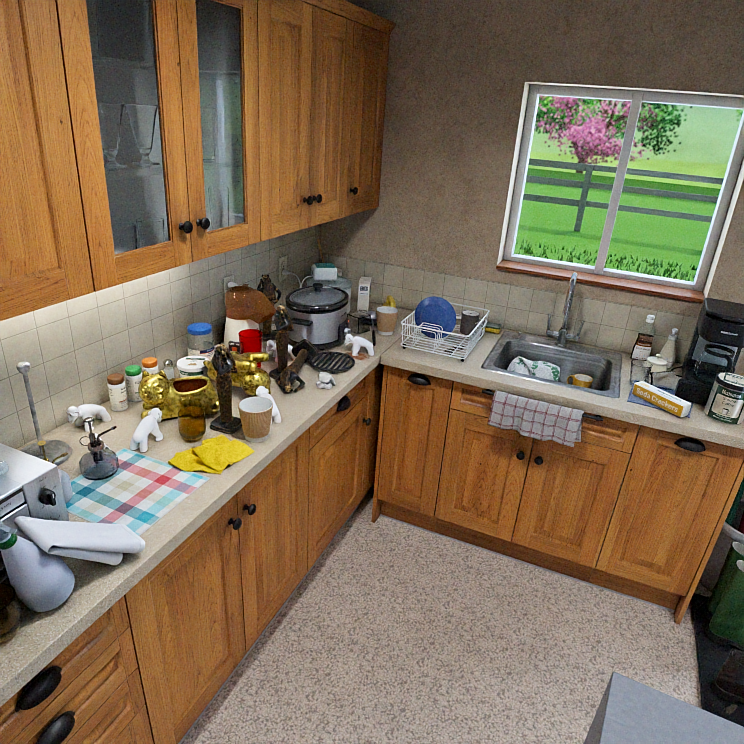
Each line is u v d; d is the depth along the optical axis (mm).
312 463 2031
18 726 1022
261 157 1786
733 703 1937
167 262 1506
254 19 1598
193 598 1496
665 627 2245
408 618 2228
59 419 1673
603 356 2456
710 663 2088
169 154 1422
